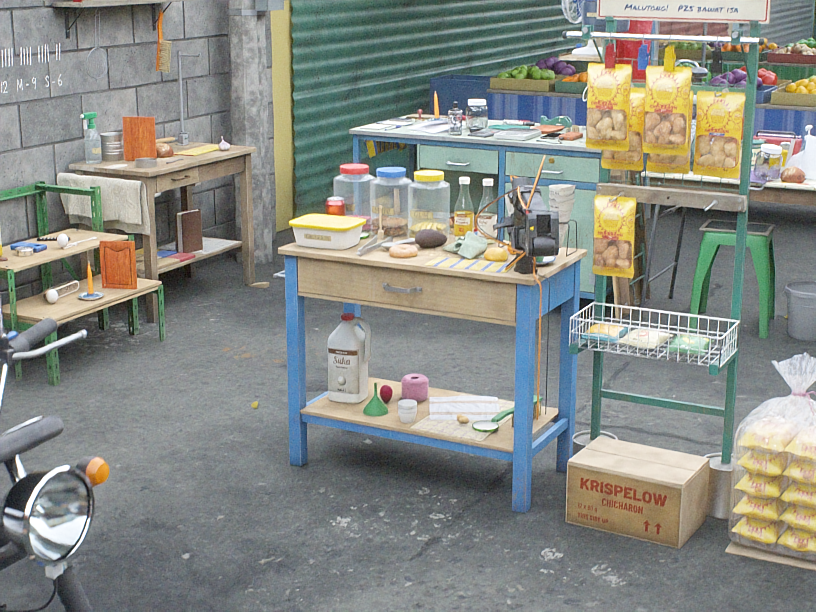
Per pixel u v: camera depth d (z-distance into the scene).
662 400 4.091
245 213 6.640
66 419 4.855
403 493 4.208
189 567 3.708
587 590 3.580
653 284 6.781
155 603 3.507
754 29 3.697
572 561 3.747
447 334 5.912
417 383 4.421
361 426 4.276
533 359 3.961
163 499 4.160
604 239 3.922
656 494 3.823
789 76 10.678
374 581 3.629
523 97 8.663
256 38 6.891
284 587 3.594
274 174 7.650
